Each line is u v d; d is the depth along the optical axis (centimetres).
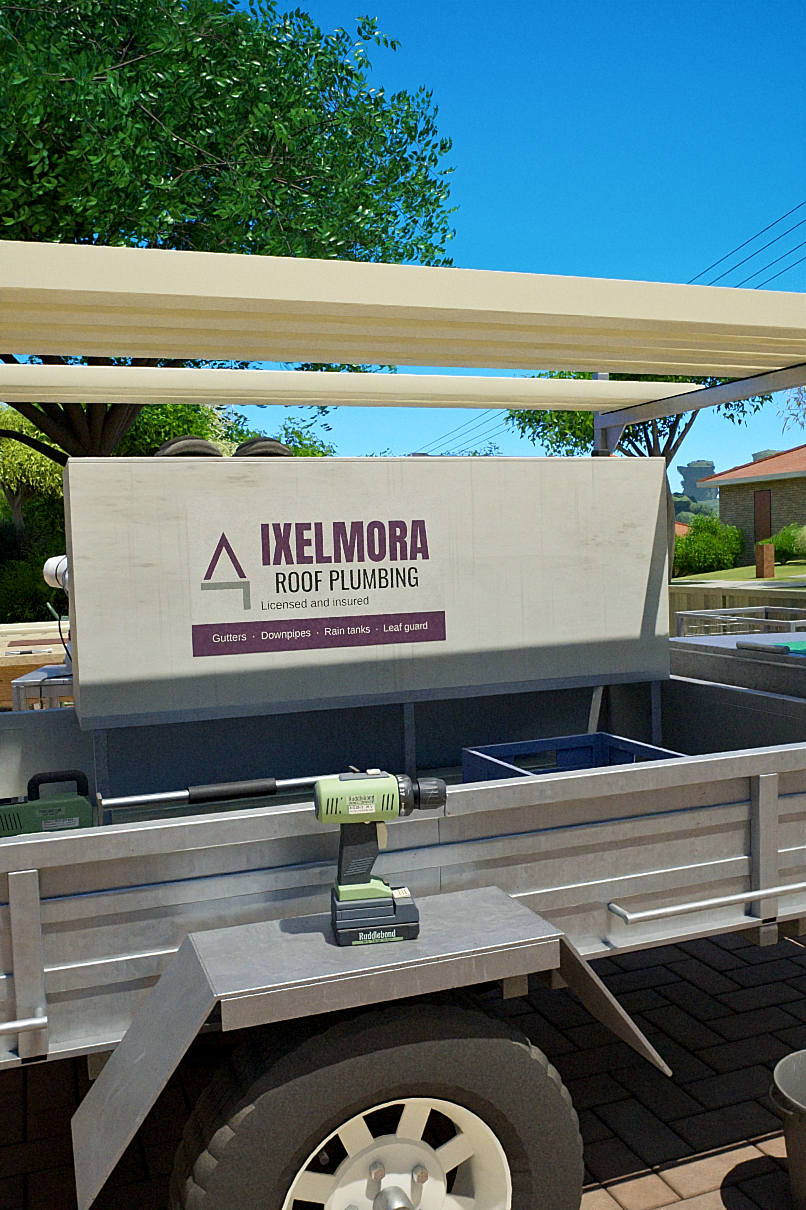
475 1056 141.2
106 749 227.4
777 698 241.3
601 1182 194.2
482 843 164.4
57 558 337.5
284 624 239.7
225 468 233.5
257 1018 127.5
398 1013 139.0
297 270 157.6
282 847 153.8
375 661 247.8
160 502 228.9
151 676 229.7
